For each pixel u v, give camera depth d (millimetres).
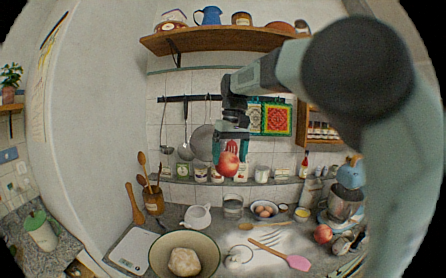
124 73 479
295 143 660
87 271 232
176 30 420
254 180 685
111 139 448
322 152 662
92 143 345
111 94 423
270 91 211
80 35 184
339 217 343
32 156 228
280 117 608
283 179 660
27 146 235
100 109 375
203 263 329
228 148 703
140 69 598
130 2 324
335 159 660
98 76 332
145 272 260
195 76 646
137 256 309
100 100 368
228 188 669
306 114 542
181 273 256
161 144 729
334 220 383
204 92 659
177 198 707
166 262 311
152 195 560
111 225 377
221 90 363
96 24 224
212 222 569
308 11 477
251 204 621
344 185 353
